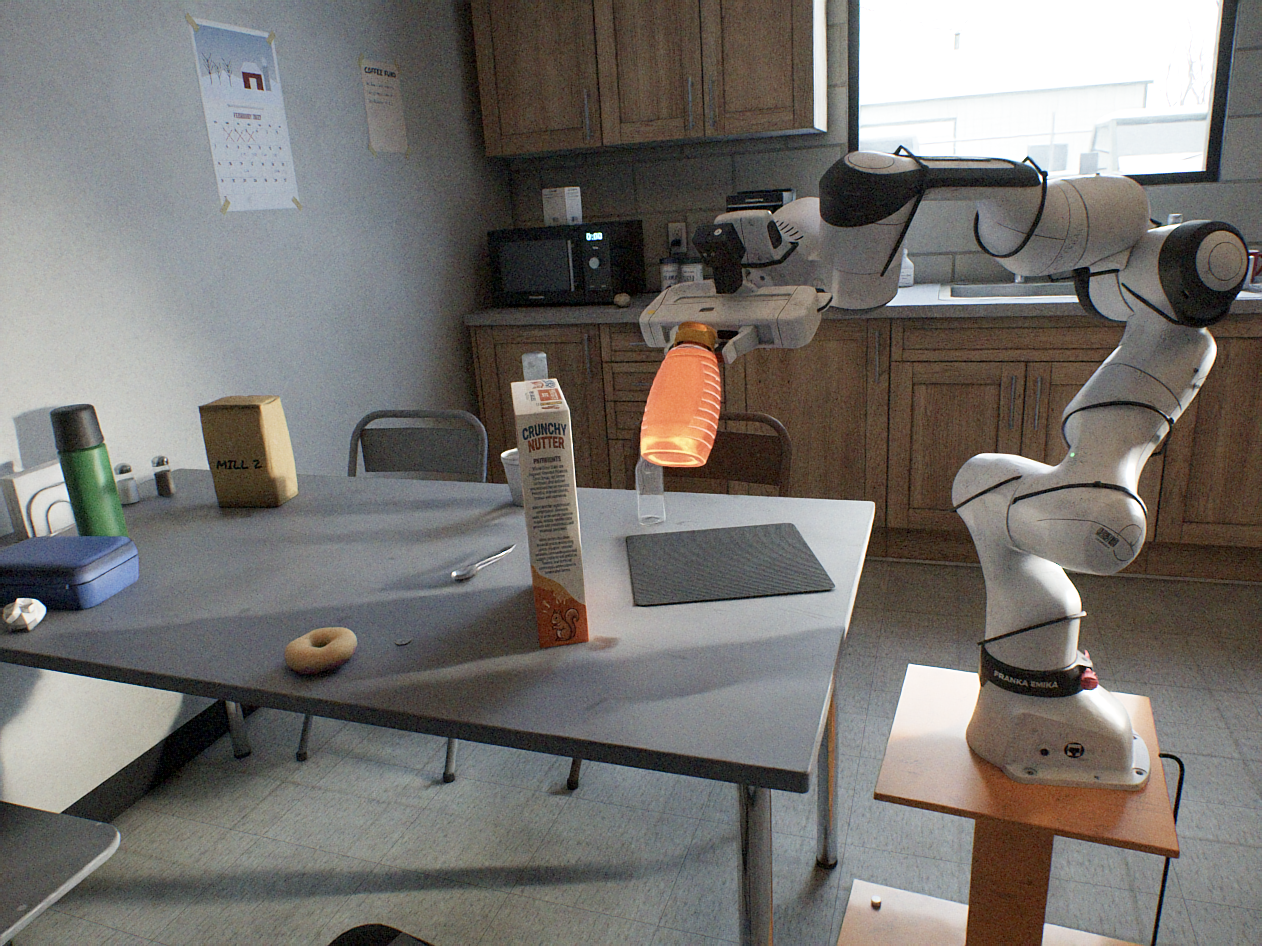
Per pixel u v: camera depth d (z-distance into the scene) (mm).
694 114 3049
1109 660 2380
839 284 998
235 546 1546
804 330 884
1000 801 1072
